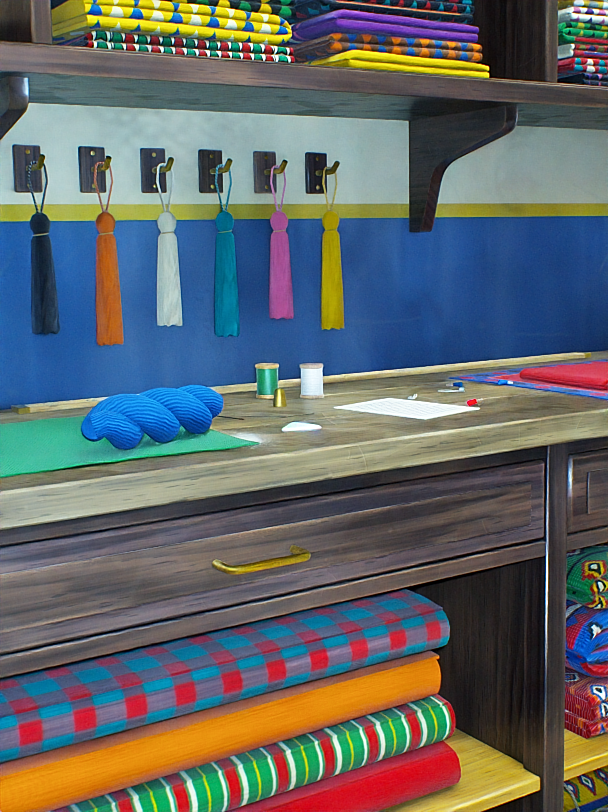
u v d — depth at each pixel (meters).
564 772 1.459
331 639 1.281
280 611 1.190
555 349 2.015
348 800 1.309
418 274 1.834
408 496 1.263
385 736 1.331
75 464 1.091
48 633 1.052
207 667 1.200
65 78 1.248
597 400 1.463
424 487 1.274
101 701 1.132
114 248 1.493
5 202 1.465
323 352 1.752
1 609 1.021
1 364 1.484
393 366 1.827
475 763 1.477
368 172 1.762
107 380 1.566
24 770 1.096
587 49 1.584
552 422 1.343
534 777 1.436
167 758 1.171
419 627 1.338
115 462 1.116
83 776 1.123
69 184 1.508
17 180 1.458
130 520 1.087
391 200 1.791
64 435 1.272
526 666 1.439
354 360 1.785
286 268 1.632
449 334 1.882
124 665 1.189
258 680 1.221
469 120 1.668
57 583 1.047
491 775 1.443
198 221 1.614
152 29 1.232
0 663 1.033
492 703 1.513
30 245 1.488
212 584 1.136
